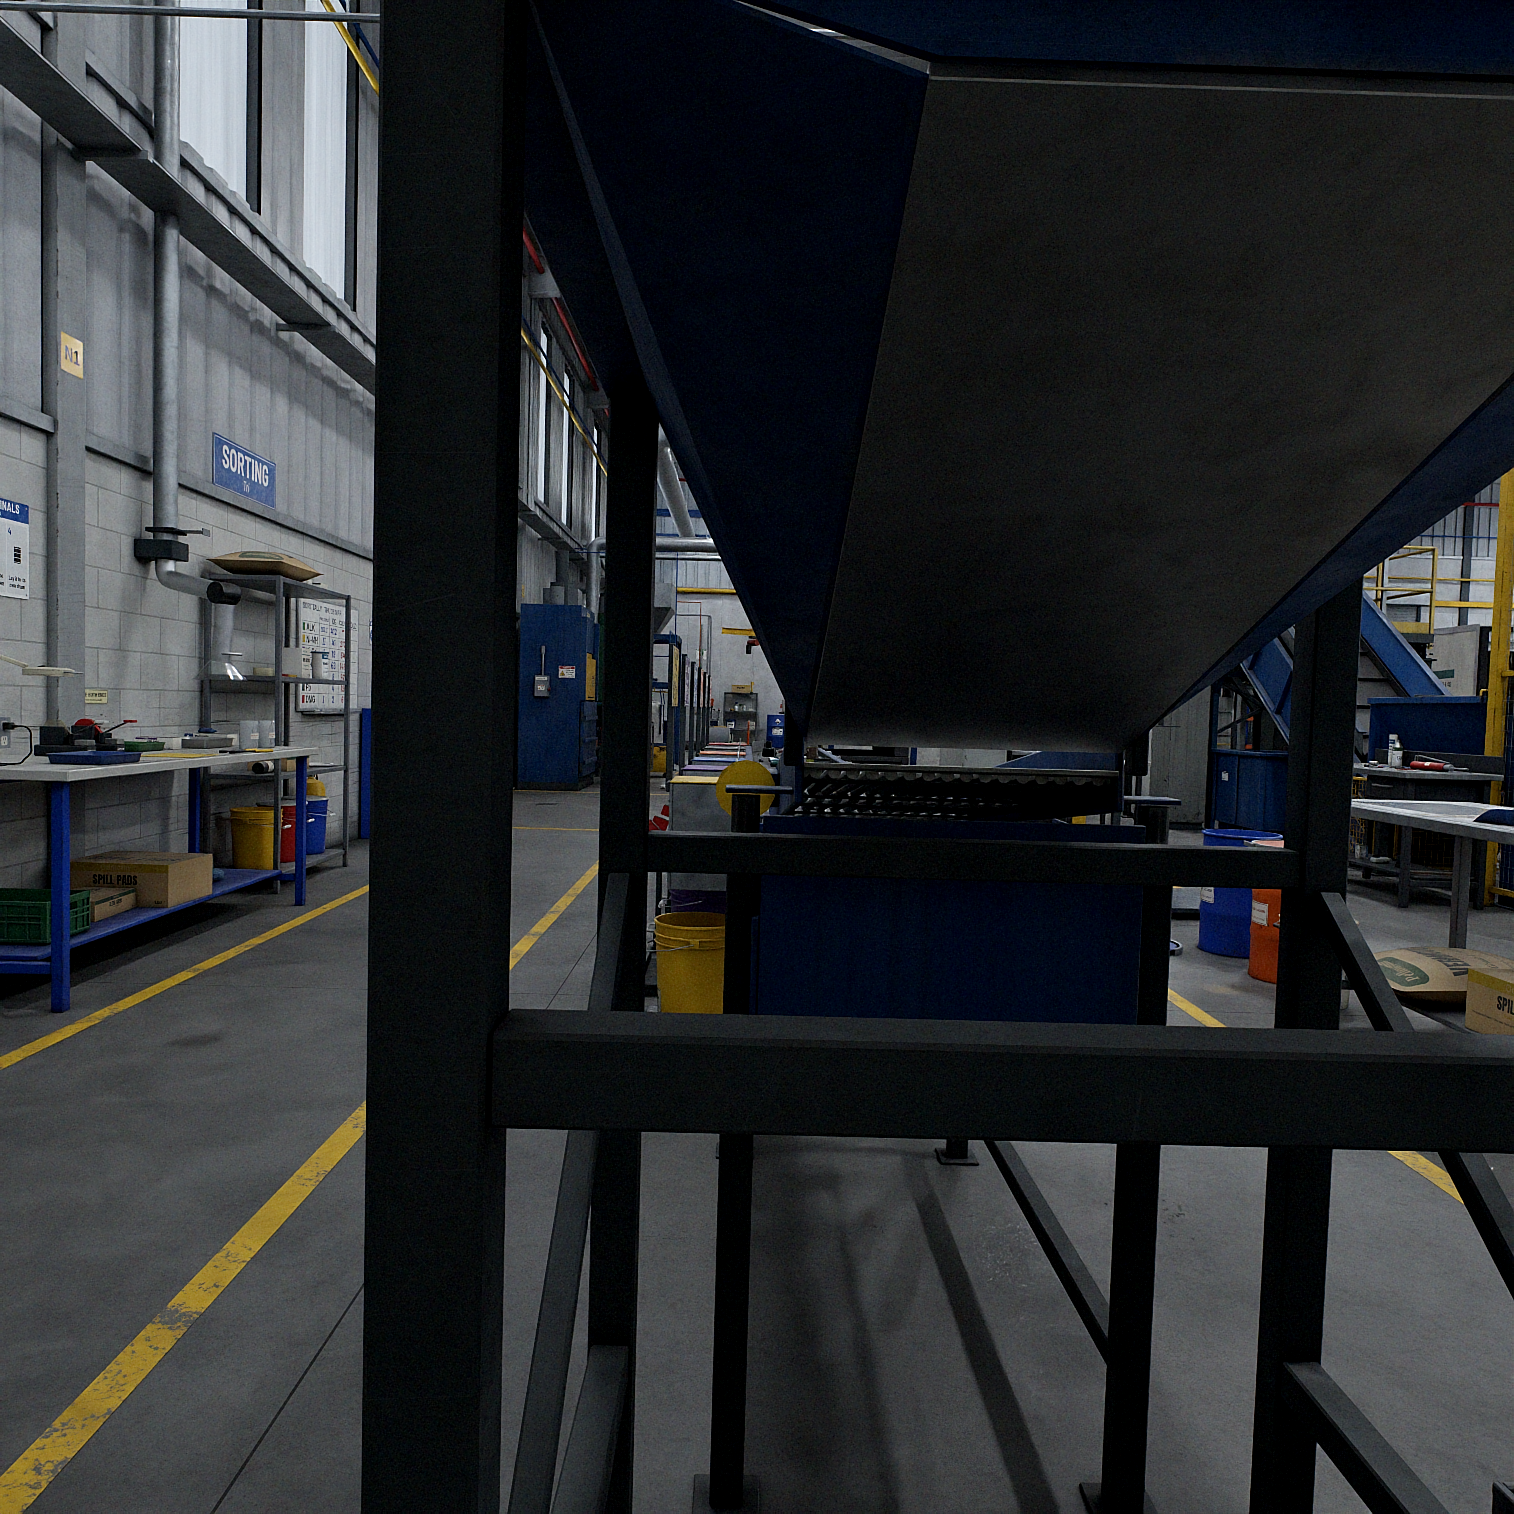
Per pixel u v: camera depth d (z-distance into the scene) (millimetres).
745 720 30571
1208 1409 1968
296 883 6414
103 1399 1905
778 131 632
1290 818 1513
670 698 4019
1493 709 7574
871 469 912
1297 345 758
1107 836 1606
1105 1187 2886
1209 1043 589
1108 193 640
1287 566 1049
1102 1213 2734
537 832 10351
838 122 614
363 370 8674
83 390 5375
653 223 730
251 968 4923
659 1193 2774
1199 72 577
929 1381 2026
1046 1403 1971
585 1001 4538
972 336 757
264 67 7339
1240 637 1198
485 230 547
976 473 914
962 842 1478
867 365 791
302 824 6398
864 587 1109
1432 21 573
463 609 556
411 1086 567
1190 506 953
